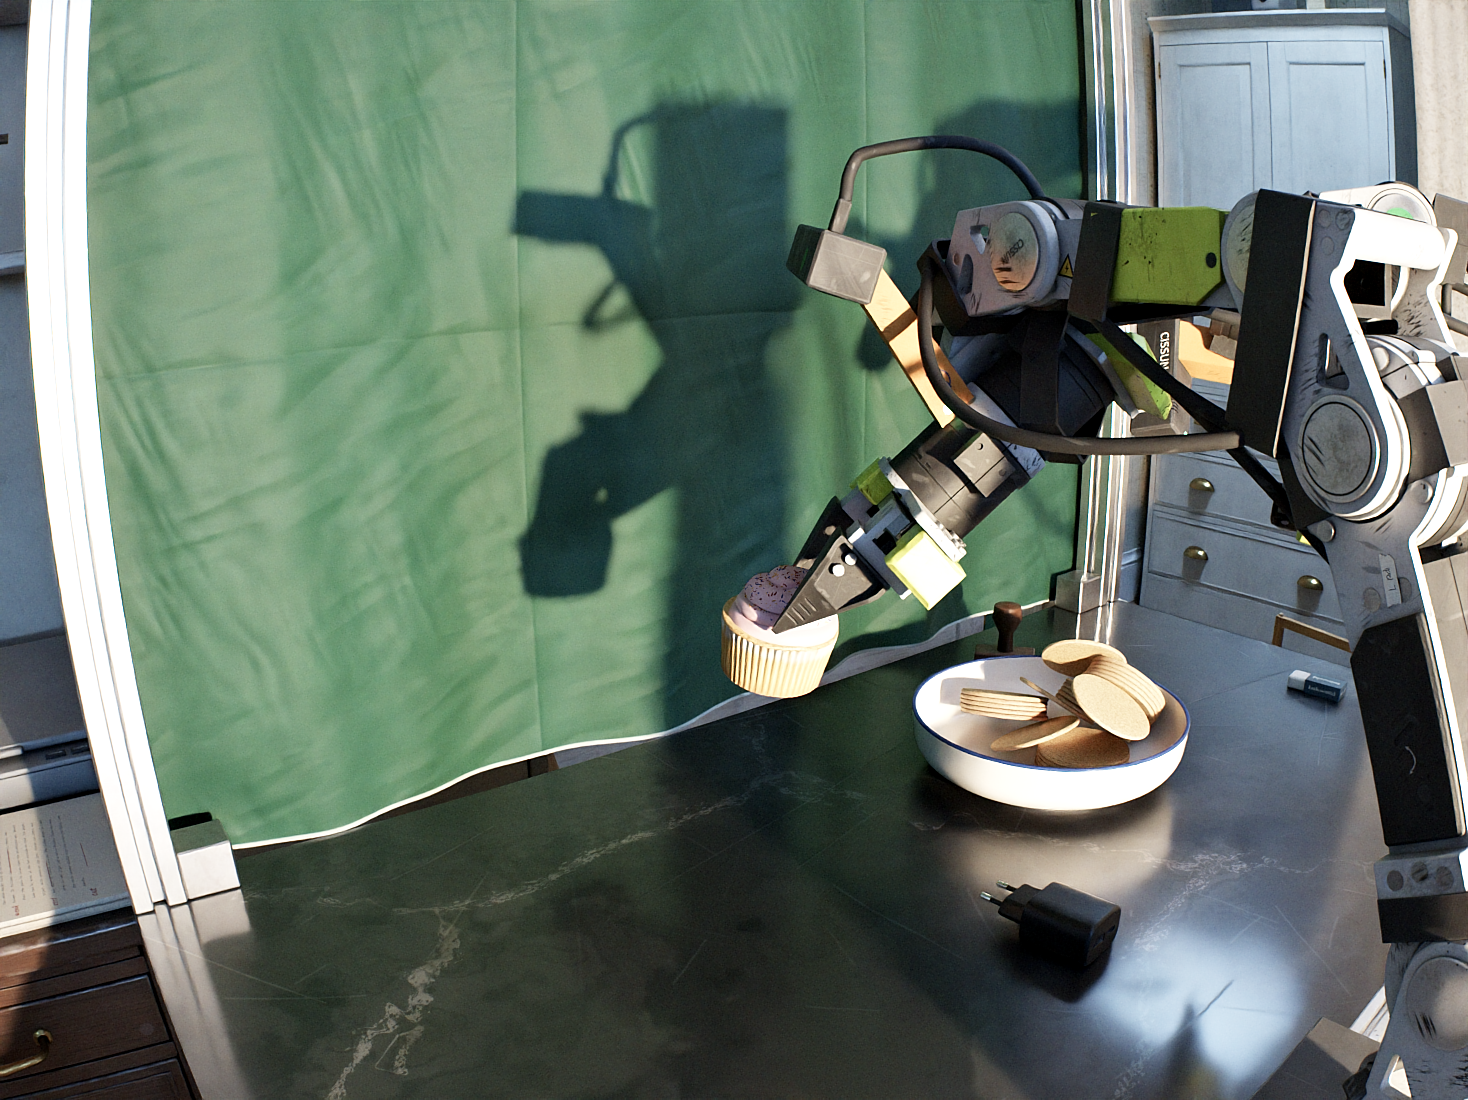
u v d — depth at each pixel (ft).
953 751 2.488
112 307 1.957
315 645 2.328
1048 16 3.416
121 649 1.926
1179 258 1.299
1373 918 1.906
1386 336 1.078
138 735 1.975
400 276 2.341
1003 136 3.424
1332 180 9.478
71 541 1.826
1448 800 0.987
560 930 2.086
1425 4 3.730
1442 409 0.984
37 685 3.629
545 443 2.665
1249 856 2.212
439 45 2.270
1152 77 11.247
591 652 2.851
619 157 2.549
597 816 2.542
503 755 2.793
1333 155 9.393
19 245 3.964
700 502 2.949
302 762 2.356
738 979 1.931
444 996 1.863
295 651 2.299
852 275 1.528
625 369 2.688
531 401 2.620
